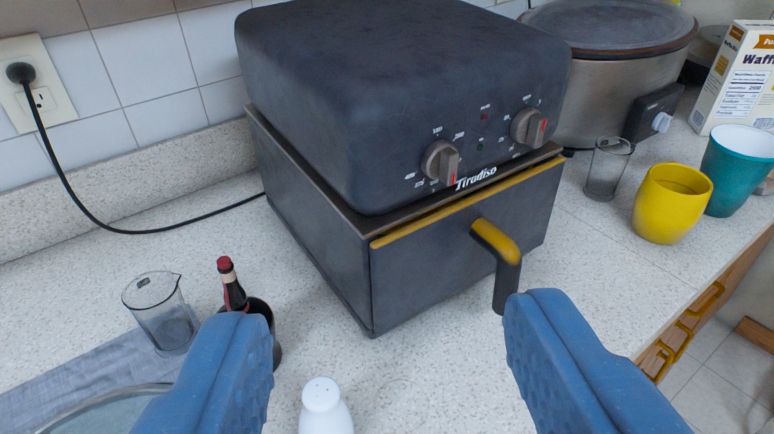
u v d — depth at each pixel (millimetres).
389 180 407
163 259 655
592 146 831
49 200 644
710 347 1588
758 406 1427
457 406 486
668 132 910
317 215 525
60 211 660
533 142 460
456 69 408
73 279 627
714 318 1681
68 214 669
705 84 884
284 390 501
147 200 732
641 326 561
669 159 837
